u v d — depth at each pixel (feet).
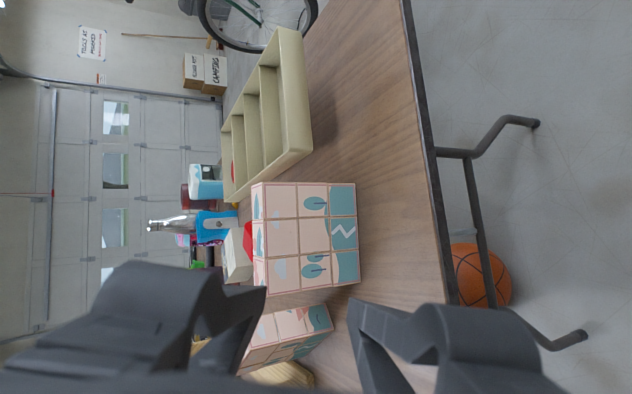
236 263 2.560
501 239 3.312
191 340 0.210
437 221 1.054
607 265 2.550
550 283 2.912
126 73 13.767
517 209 3.166
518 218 3.158
